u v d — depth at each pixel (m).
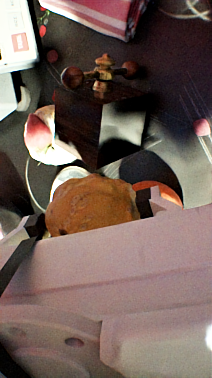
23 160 0.461
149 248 0.113
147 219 0.132
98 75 0.249
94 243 0.128
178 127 0.272
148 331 0.069
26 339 0.086
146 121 0.295
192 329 0.066
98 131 0.245
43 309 0.085
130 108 0.259
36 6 0.372
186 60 0.251
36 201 0.458
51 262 0.125
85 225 0.164
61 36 0.351
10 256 0.132
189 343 0.066
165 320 0.070
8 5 0.346
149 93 0.285
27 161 0.453
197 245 0.106
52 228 0.180
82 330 0.082
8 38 0.348
